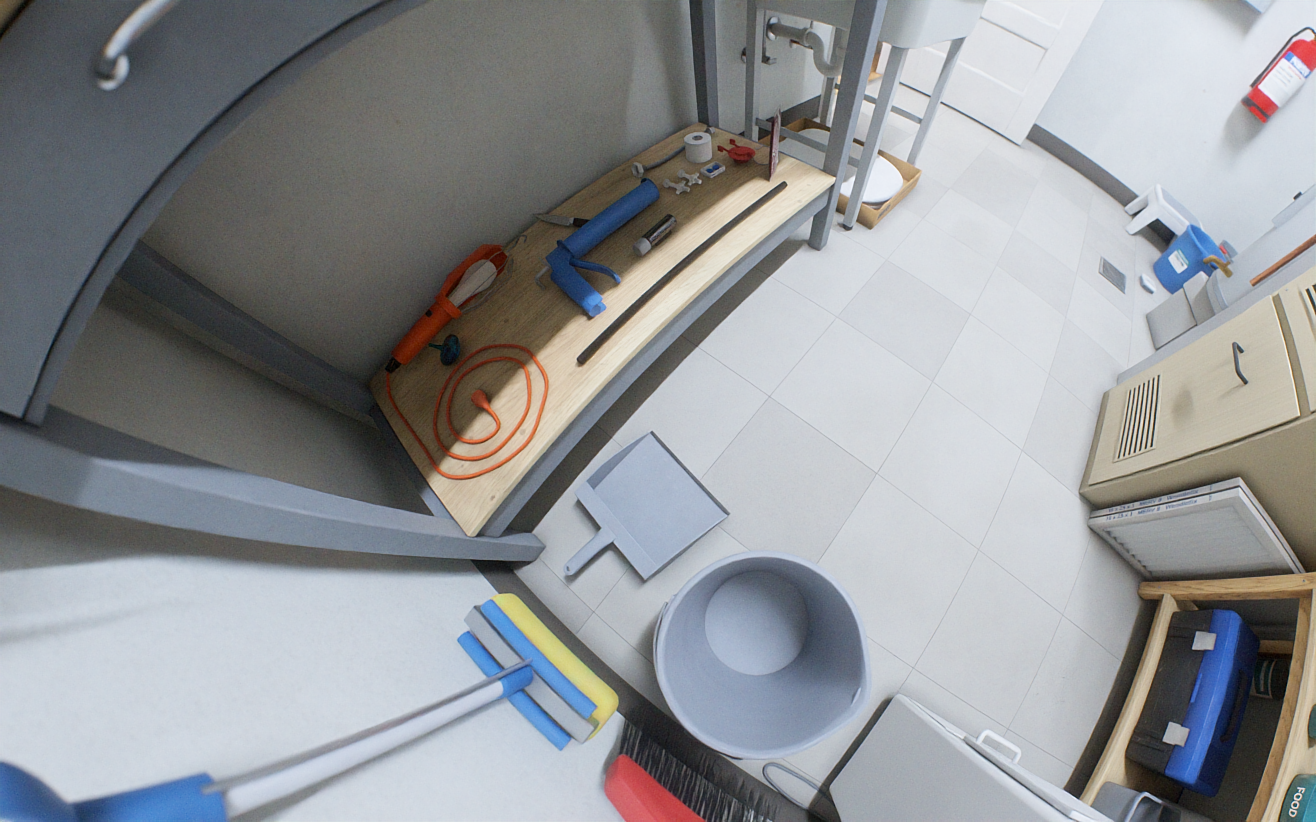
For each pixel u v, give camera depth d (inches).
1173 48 25.33
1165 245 50.37
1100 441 31.41
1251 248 22.52
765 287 36.29
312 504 8.78
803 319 35.22
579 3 16.04
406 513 14.23
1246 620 20.27
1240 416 15.69
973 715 24.34
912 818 13.51
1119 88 36.96
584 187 29.22
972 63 47.15
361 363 20.48
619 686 23.12
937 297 37.57
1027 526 29.76
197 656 3.46
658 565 27.08
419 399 20.25
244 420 10.34
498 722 12.45
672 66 26.19
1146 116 37.21
